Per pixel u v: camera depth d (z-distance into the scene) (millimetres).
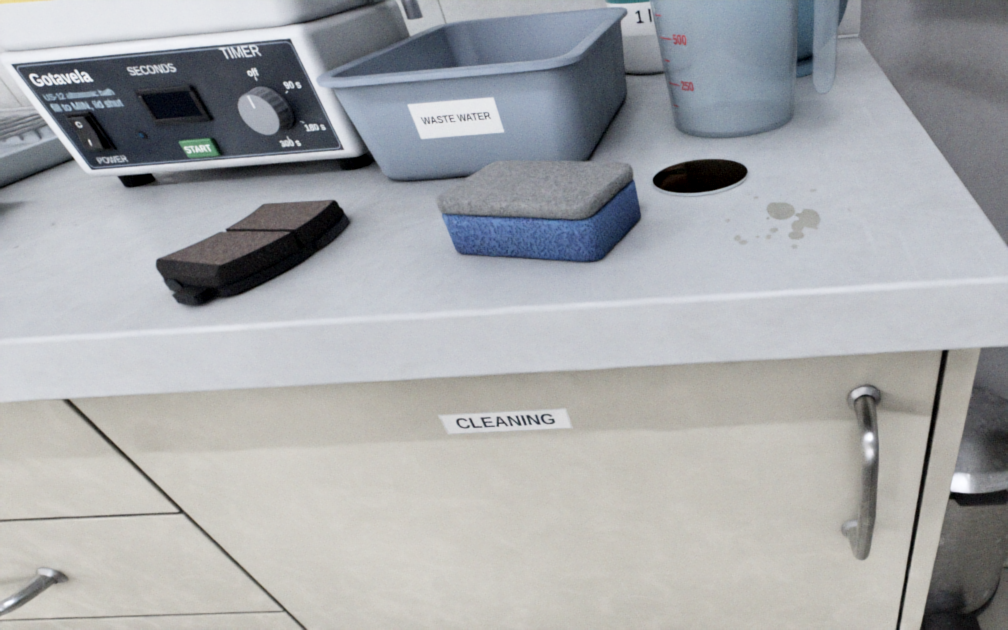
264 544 488
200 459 425
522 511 457
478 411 393
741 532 470
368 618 560
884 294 288
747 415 392
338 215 390
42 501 457
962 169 851
